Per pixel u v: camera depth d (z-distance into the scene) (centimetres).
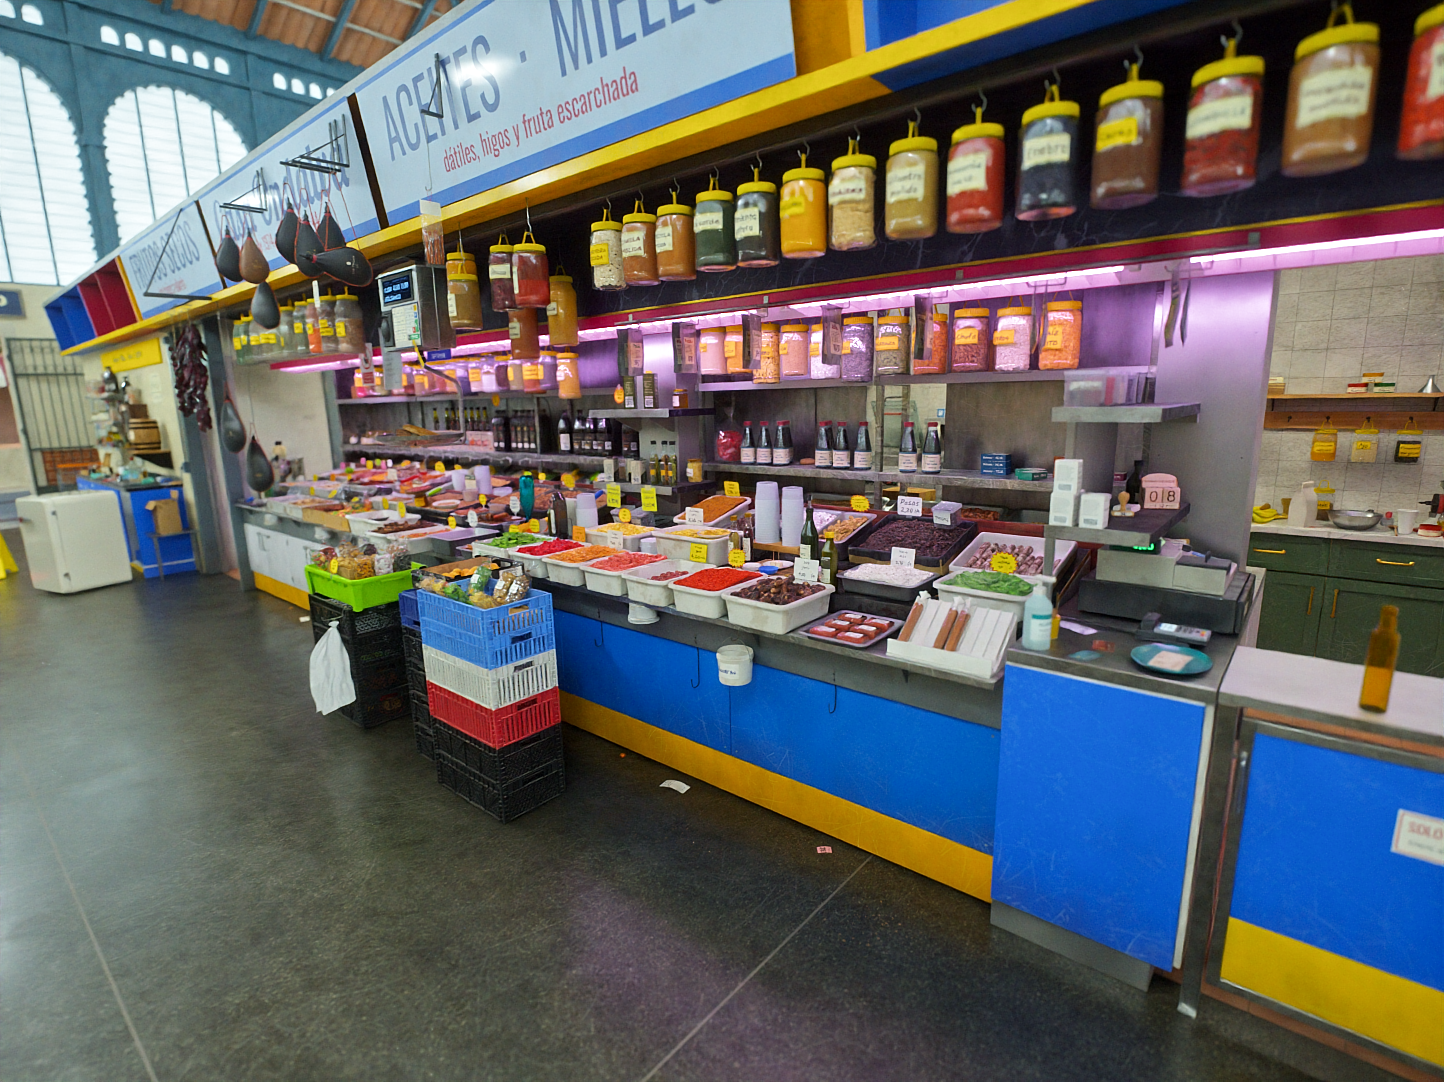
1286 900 171.5
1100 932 198.5
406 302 363.7
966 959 207.9
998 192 178.1
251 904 237.8
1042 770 201.8
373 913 232.7
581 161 248.3
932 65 175.0
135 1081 174.5
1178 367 243.7
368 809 293.4
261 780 317.9
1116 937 195.9
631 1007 194.3
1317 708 160.0
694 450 397.9
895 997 195.4
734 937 219.0
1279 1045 176.8
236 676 443.2
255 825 283.4
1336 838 163.1
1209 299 234.9
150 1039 186.4
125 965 211.9
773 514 324.9
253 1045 184.4
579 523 382.2
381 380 576.5
